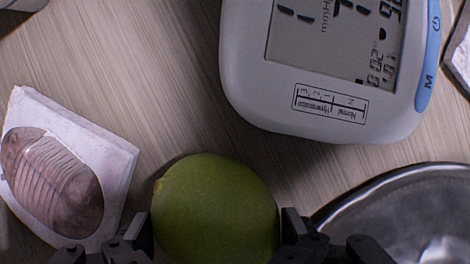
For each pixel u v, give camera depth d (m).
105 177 0.198
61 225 0.187
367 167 0.223
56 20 0.203
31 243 0.224
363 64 0.175
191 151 0.218
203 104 0.214
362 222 0.219
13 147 0.180
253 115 0.166
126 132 0.215
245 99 0.163
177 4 0.205
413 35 0.174
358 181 0.224
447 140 0.222
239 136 0.217
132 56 0.209
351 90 0.172
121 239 0.150
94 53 0.207
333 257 0.142
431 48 0.179
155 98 0.213
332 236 0.218
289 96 0.167
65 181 0.184
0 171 0.195
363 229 0.221
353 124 0.175
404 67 0.176
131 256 0.124
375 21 0.172
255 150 0.219
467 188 0.215
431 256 0.225
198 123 0.216
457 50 0.199
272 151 0.219
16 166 0.180
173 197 0.167
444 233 0.225
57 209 0.183
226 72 0.163
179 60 0.210
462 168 0.211
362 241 0.141
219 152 0.218
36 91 0.207
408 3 0.171
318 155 0.221
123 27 0.206
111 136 0.208
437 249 0.225
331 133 0.175
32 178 0.182
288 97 0.167
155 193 0.178
